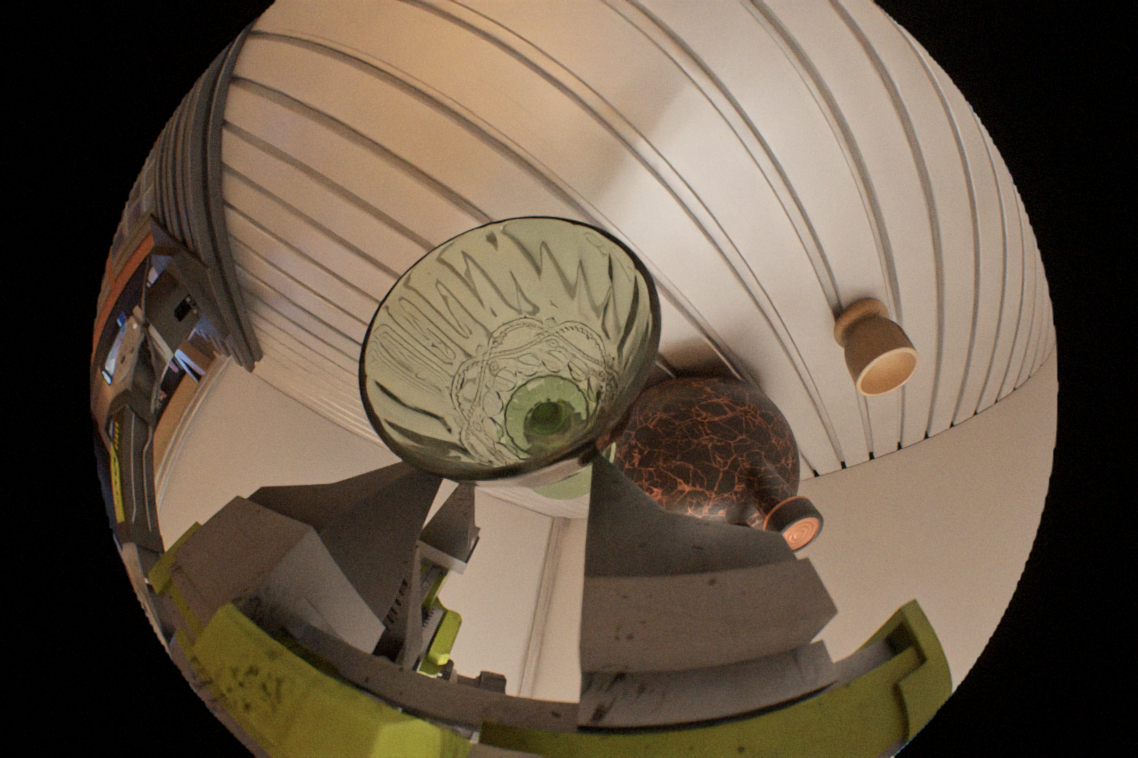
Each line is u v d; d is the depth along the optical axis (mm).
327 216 163
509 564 690
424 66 90
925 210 85
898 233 105
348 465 540
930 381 177
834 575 279
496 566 667
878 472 293
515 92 103
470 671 505
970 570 113
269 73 62
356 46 72
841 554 286
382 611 59
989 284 83
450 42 81
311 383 410
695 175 124
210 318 198
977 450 168
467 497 172
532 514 792
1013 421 116
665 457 187
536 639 614
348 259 196
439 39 78
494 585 642
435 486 95
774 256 147
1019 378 105
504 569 676
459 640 529
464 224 166
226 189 127
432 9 66
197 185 90
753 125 96
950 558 151
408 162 143
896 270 122
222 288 199
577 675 490
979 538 121
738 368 244
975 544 123
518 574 693
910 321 144
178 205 94
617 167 129
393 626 81
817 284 152
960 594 110
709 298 182
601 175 133
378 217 167
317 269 206
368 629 52
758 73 76
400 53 81
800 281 154
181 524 232
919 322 141
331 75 82
